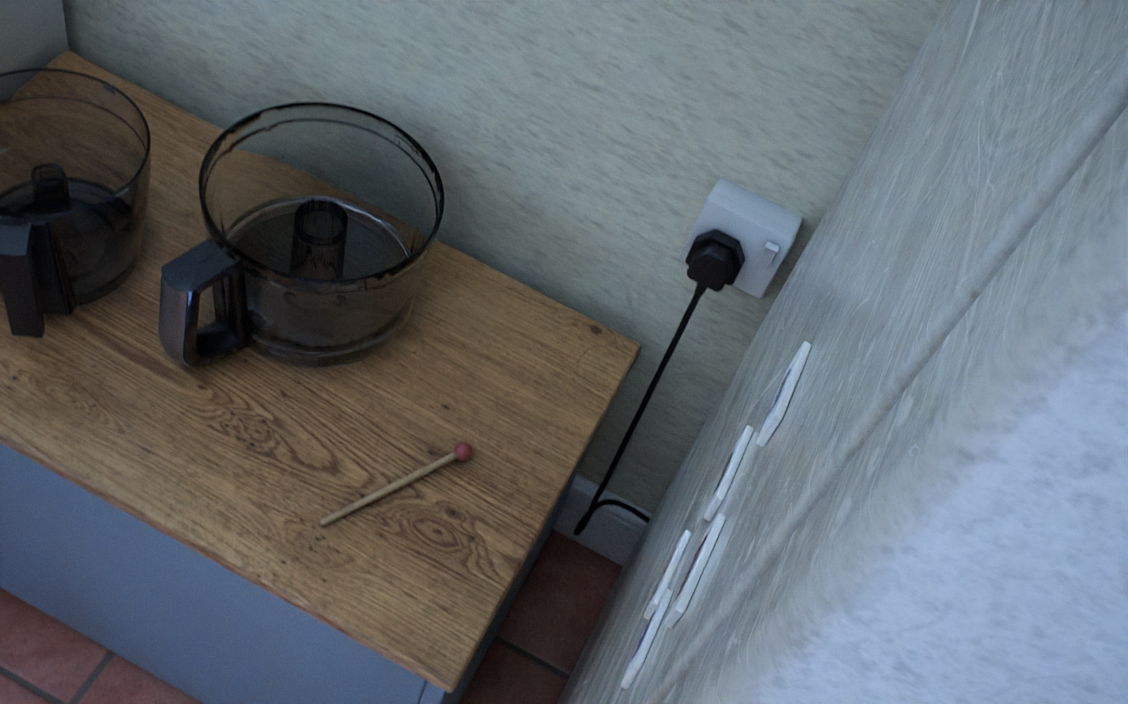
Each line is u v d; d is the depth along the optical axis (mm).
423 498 1078
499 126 1172
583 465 1500
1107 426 203
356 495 1066
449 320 1202
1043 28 344
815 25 954
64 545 1187
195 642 1216
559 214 1219
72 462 1027
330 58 1207
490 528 1075
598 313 1295
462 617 1019
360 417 1114
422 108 1200
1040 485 219
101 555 1162
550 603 1538
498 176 1219
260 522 1032
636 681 563
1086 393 201
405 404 1133
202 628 1180
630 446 1432
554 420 1158
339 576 1018
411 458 1100
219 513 1028
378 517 1058
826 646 285
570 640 1514
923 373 265
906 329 316
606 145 1130
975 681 266
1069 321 195
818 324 563
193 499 1031
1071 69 273
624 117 1098
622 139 1117
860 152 931
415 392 1143
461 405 1145
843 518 272
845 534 266
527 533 1080
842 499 285
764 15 967
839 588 270
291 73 1246
